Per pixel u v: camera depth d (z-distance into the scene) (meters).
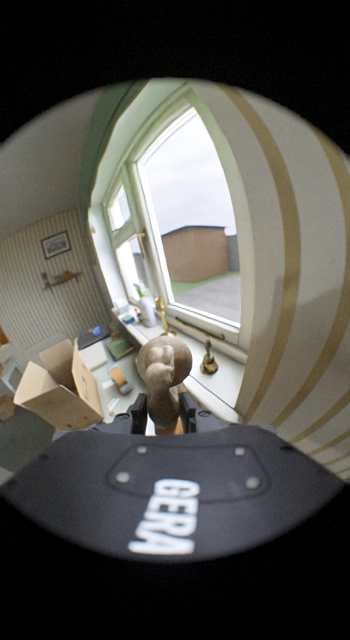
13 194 0.344
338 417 0.062
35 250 1.162
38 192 0.564
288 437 0.150
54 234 1.248
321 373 0.094
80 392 0.420
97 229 0.916
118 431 0.057
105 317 2.048
